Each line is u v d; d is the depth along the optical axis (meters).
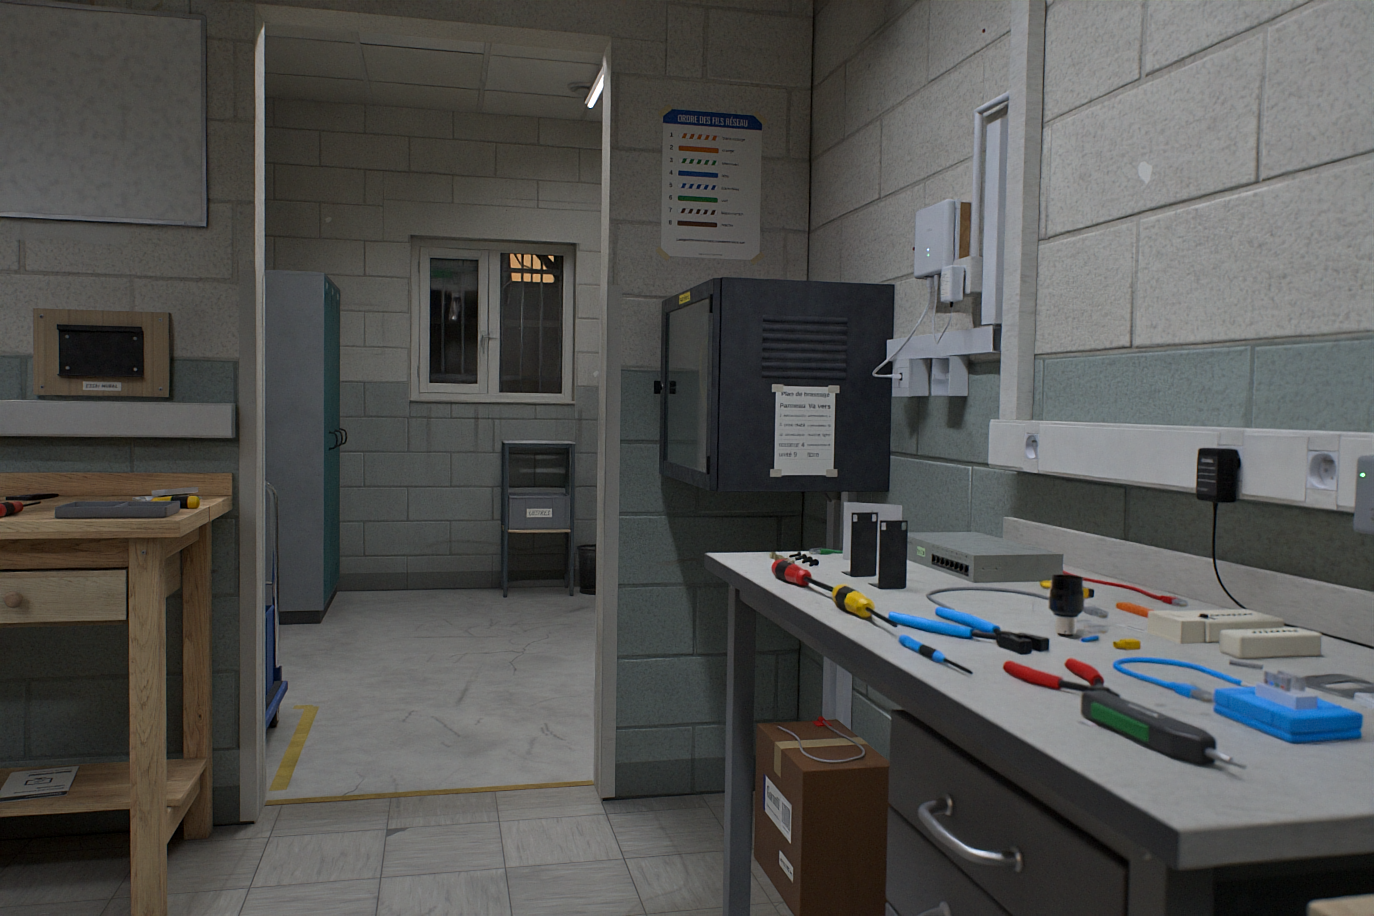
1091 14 1.793
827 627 1.294
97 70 2.717
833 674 2.900
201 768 2.715
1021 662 1.117
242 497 2.852
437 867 2.650
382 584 6.442
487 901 2.475
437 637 5.205
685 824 2.946
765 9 3.104
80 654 2.786
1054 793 0.885
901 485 2.517
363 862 2.671
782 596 1.478
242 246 2.825
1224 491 1.373
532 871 2.636
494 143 6.463
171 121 2.761
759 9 3.101
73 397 2.753
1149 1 1.646
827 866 2.399
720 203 3.100
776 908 2.464
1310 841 0.702
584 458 6.674
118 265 2.762
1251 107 1.436
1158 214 1.626
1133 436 1.587
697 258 3.095
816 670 3.078
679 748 3.155
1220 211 1.492
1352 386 1.274
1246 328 1.442
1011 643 1.165
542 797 3.129
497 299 6.643
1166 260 1.603
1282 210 1.382
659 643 3.125
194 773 2.666
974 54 2.193
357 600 6.120
